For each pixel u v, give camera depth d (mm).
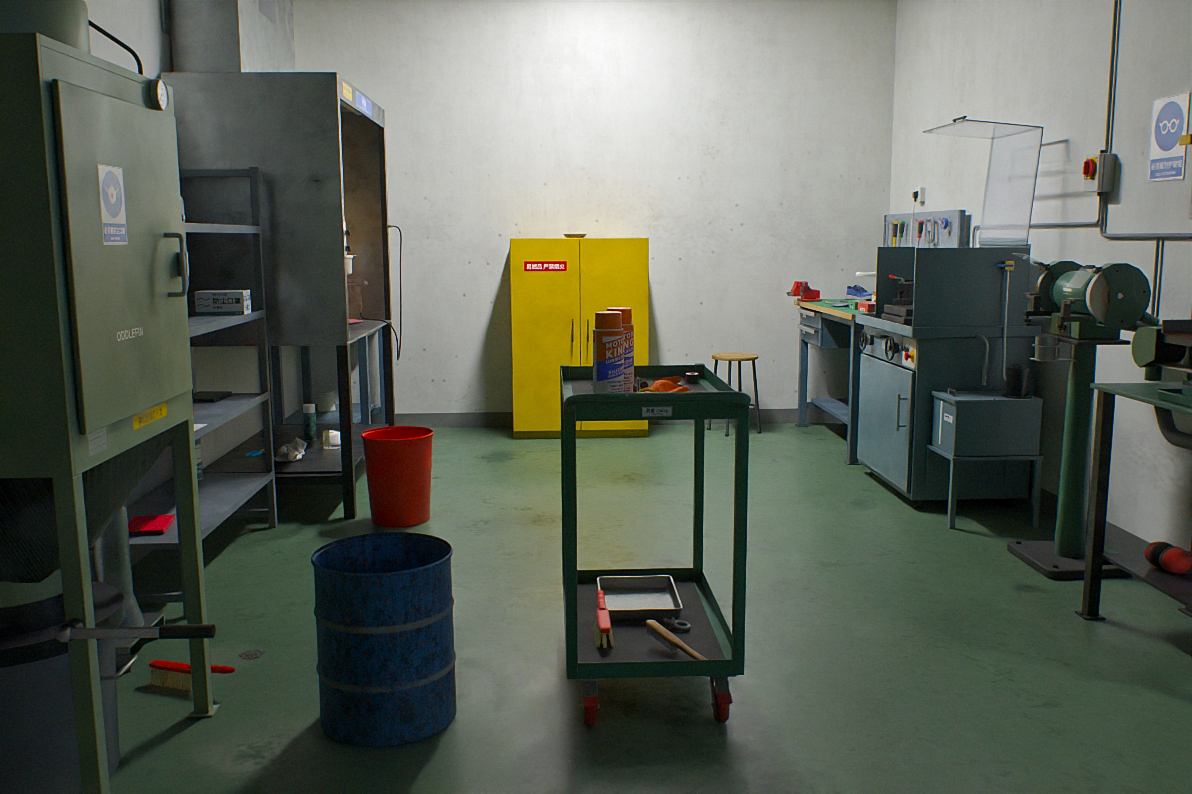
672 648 2777
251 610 3472
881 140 6677
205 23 4395
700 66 6552
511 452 6029
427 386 6790
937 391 4575
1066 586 3663
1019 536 4281
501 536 4327
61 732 2242
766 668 2985
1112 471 4099
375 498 4465
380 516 4470
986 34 5219
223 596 3609
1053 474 4585
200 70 4424
